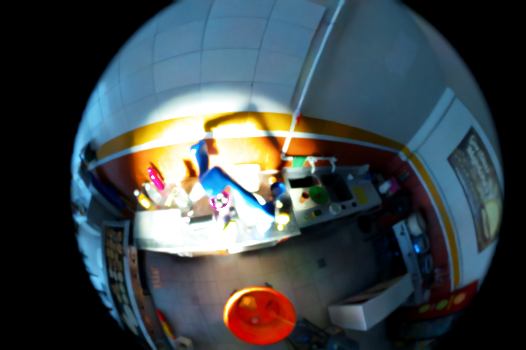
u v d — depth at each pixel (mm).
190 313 908
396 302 899
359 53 510
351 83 731
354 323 880
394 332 871
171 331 538
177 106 541
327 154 1391
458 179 839
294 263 1750
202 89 536
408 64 493
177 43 221
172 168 905
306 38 426
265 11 240
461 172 770
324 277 1712
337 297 1547
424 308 735
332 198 1715
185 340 515
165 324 546
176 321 714
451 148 901
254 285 1444
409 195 1800
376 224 2528
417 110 1002
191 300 1037
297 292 1512
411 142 1559
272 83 654
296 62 560
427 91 714
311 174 1507
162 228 746
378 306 892
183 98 522
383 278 1706
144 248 598
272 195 1231
